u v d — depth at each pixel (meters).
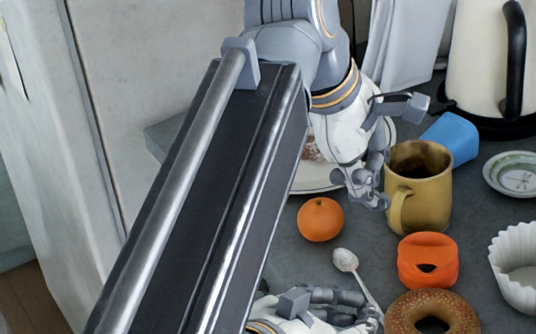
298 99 0.649
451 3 1.380
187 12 1.348
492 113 1.246
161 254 0.530
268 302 0.770
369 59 1.296
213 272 0.515
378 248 1.107
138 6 1.301
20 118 1.623
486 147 1.250
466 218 1.134
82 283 1.746
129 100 1.370
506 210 1.138
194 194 0.563
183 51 1.377
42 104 1.359
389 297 1.037
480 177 1.198
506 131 1.245
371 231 1.134
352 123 0.808
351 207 1.176
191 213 0.552
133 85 1.361
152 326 0.493
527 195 1.124
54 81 1.290
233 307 0.537
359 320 0.814
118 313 0.456
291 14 0.716
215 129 0.565
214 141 0.597
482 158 1.231
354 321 0.854
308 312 0.764
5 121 1.829
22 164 1.855
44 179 1.654
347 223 1.151
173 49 1.366
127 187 1.448
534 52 1.201
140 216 0.556
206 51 1.399
